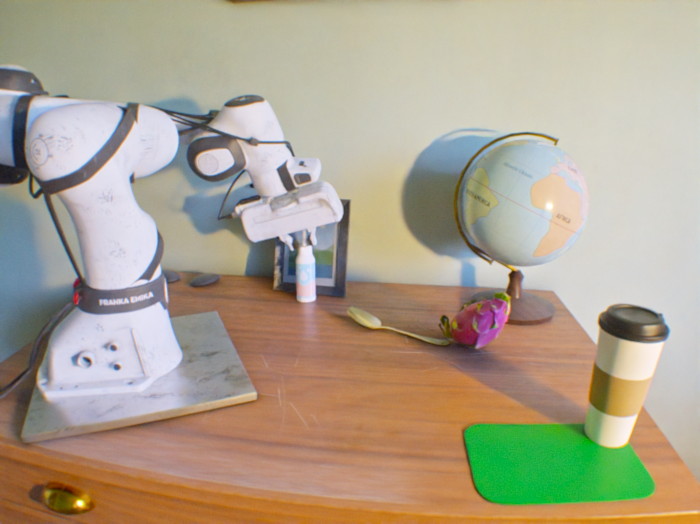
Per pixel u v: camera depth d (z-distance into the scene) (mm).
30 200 1179
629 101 941
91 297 597
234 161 793
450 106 994
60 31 1031
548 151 797
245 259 1154
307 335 827
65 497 509
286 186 835
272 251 1139
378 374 702
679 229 1007
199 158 790
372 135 1031
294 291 1027
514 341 809
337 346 789
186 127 882
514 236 800
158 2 990
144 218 606
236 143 783
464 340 752
